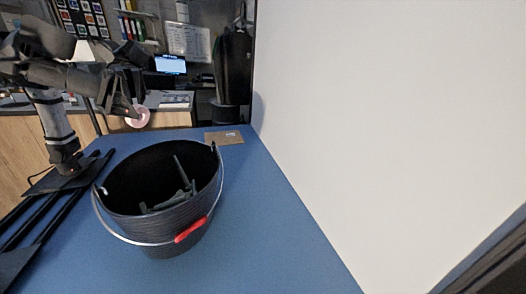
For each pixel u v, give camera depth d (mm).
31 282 395
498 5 219
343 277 480
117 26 2605
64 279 406
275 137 942
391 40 343
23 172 995
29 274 407
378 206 396
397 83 338
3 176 966
